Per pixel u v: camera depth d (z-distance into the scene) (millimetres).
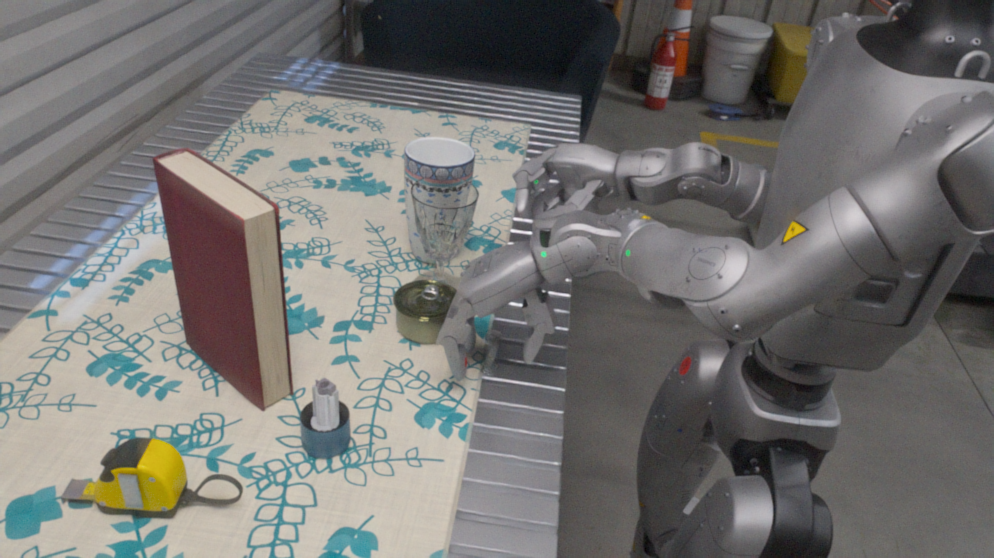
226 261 654
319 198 1100
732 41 3635
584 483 1650
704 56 3992
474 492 681
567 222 697
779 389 768
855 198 525
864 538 1601
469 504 670
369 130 1319
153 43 1428
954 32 560
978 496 1736
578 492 1627
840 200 524
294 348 819
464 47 2579
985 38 559
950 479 1772
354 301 900
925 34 571
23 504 622
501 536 645
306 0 2167
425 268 975
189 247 697
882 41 598
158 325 827
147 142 1196
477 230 1069
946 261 599
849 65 616
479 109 1456
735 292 554
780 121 3687
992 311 2417
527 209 865
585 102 2192
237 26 1773
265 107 1357
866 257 514
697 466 1001
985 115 475
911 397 2012
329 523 637
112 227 983
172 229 708
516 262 708
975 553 1597
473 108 1457
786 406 770
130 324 824
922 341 2236
